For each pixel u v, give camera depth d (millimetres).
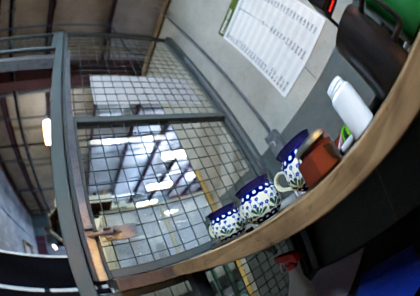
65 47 1196
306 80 675
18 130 5028
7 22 2930
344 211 434
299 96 721
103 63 4389
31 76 3516
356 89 424
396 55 59
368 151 93
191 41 1412
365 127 128
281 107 824
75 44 4006
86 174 7835
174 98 1159
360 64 124
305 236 564
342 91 164
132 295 408
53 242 11158
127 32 4277
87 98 5223
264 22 837
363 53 111
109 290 1568
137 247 5315
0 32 3008
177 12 1579
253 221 335
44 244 8132
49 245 10874
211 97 1205
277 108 847
